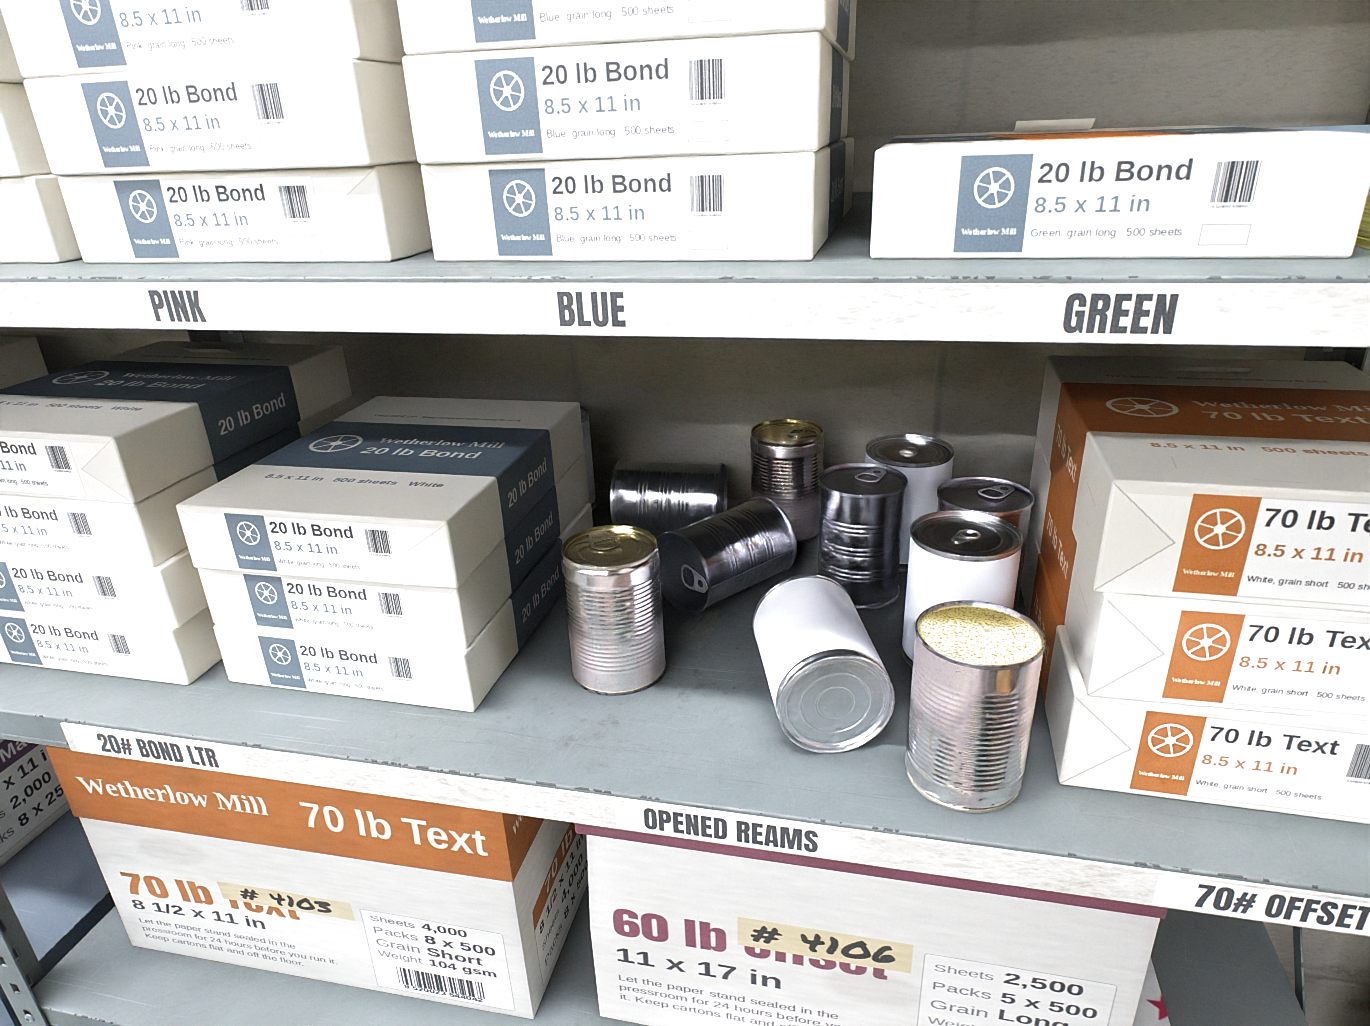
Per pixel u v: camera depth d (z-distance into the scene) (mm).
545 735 631
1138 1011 813
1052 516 665
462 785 600
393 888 795
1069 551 602
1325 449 509
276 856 811
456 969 822
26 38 497
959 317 402
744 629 752
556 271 455
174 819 819
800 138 431
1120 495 482
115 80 495
